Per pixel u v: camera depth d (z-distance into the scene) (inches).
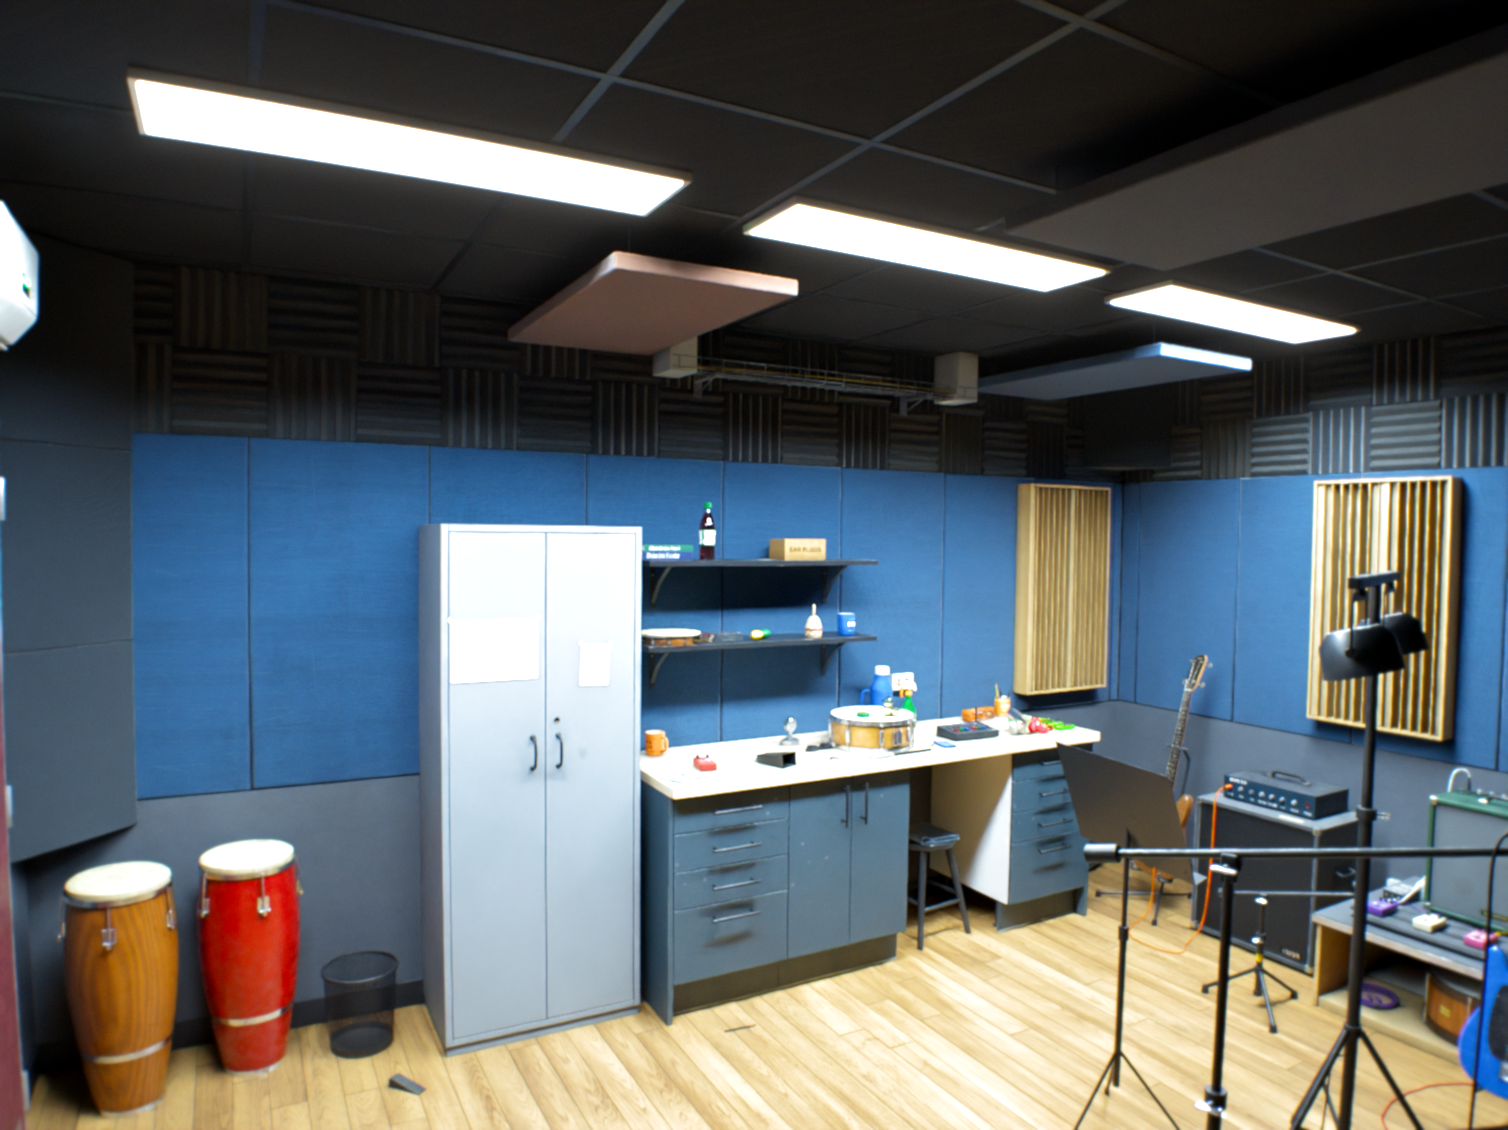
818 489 174.88
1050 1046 133.24
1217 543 193.36
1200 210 83.01
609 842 138.43
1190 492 198.93
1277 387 181.84
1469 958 125.88
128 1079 110.22
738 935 143.55
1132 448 204.70
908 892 187.95
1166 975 155.18
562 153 86.02
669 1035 135.72
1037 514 196.31
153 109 75.00
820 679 176.44
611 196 96.65
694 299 119.22
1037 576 198.46
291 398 131.98
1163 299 134.47
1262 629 184.63
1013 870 170.73
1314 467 175.45
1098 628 207.31
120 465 120.76
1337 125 64.55
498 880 130.65
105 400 118.37
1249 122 68.35
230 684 129.37
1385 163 70.74
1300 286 128.92
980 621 194.89
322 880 135.84
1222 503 192.30
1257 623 185.57
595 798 137.18
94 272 116.11
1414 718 157.07
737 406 166.48
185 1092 116.88
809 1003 145.85
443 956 127.69
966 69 70.86
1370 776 97.54
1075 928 174.75
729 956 142.92
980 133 82.42
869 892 155.22
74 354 114.00
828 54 69.01
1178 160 73.82
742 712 168.69
